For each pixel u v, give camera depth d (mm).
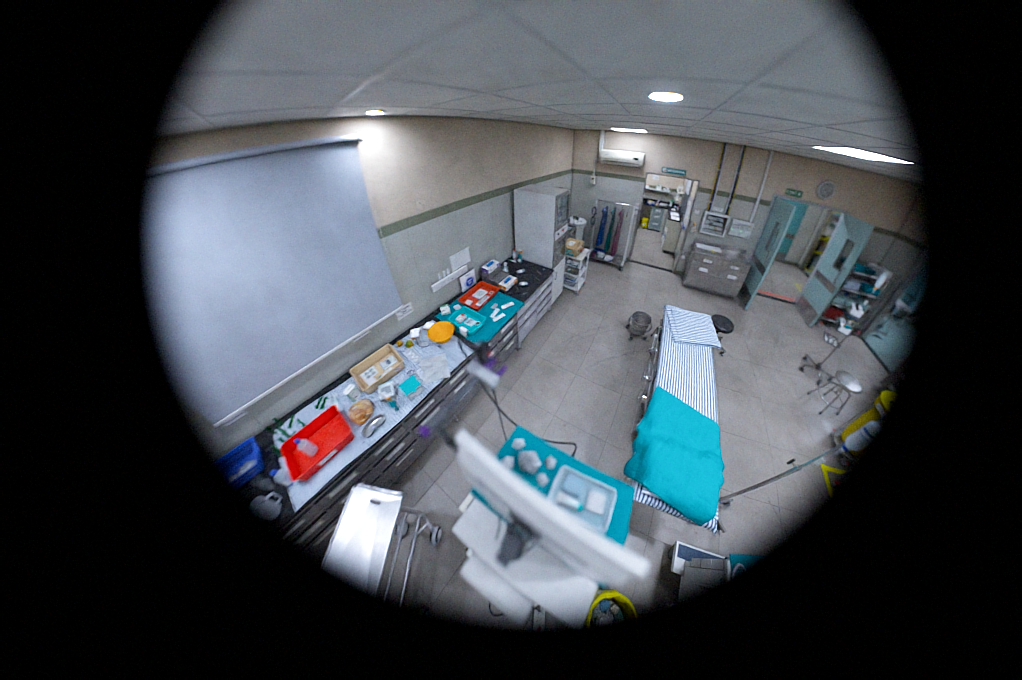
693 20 288
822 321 2648
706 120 1381
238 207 763
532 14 339
